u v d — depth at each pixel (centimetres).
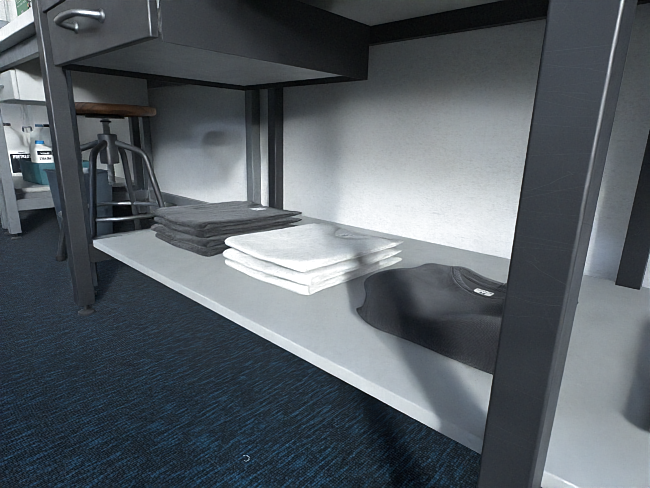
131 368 84.0
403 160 115.6
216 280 78.1
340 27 84.9
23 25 102.9
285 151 148.1
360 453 63.0
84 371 82.6
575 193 25.5
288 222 108.7
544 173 26.5
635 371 50.5
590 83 24.0
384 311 56.6
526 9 84.0
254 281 78.0
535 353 28.8
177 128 196.7
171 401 74.1
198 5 62.2
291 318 62.7
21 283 128.5
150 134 211.7
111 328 100.8
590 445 38.0
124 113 130.1
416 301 59.4
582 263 28.3
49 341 93.9
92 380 79.7
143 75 102.4
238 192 172.0
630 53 78.1
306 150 140.8
